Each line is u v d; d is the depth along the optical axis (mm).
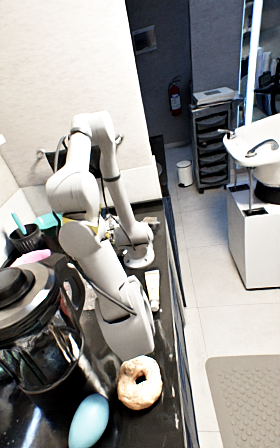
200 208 2716
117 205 717
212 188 3018
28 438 536
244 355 1443
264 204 1504
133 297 462
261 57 2485
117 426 512
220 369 1404
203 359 1463
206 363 1442
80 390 574
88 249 430
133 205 1156
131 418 516
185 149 4314
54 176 430
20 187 1169
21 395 601
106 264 446
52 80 936
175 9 3629
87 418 480
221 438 1210
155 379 532
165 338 623
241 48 2510
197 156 2719
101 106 969
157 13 3654
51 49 891
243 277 1748
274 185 1456
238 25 2457
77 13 842
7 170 1115
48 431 535
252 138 1621
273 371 1361
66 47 885
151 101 4183
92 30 859
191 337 1572
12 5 846
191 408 1118
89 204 416
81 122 499
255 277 1675
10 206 1075
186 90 4087
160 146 1845
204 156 2940
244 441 1188
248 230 1482
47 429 538
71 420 538
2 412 585
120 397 526
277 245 1530
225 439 1204
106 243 455
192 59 2583
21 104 984
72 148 467
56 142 1050
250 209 1429
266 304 1659
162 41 3794
